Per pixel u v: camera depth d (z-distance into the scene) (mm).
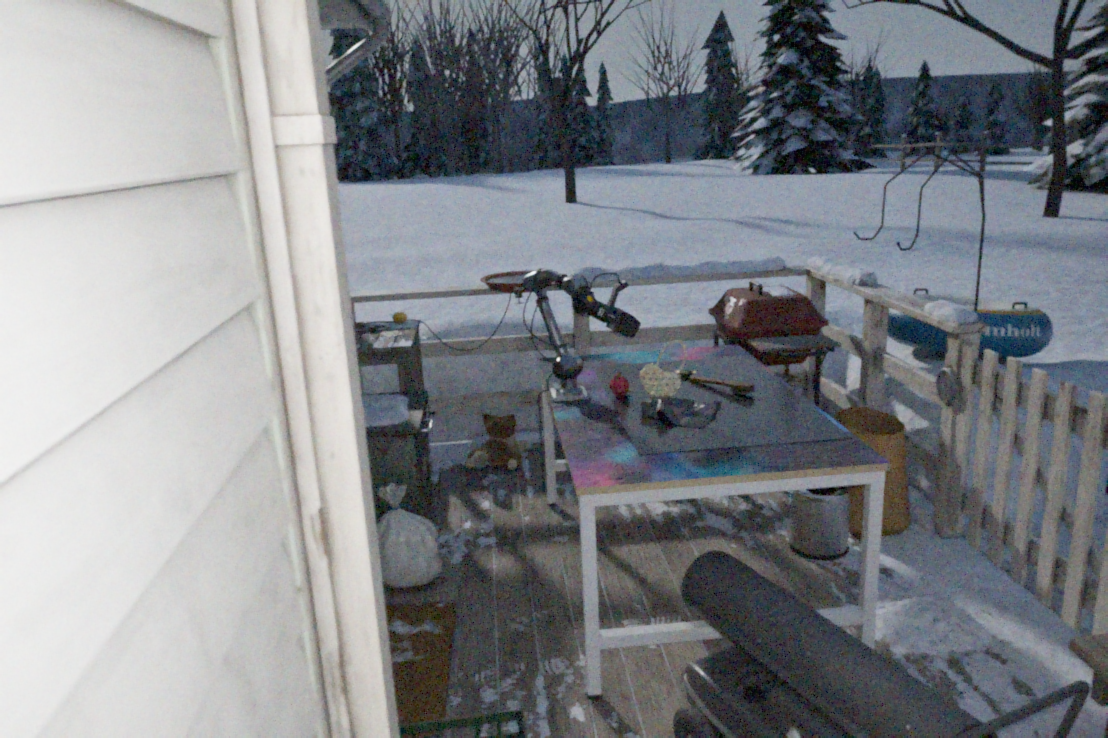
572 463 2634
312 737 808
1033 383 2890
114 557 432
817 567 3376
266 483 729
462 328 5155
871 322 4083
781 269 4742
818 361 4275
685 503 4010
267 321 747
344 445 816
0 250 361
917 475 3967
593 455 2691
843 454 2601
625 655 2869
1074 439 3791
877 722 1855
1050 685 2614
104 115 457
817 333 4240
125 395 479
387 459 3470
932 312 3482
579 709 2609
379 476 3486
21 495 365
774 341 4066
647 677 2748
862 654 2001
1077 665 2702
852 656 1999
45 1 416
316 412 805
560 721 2560
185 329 549
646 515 3908
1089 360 4316
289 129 733
